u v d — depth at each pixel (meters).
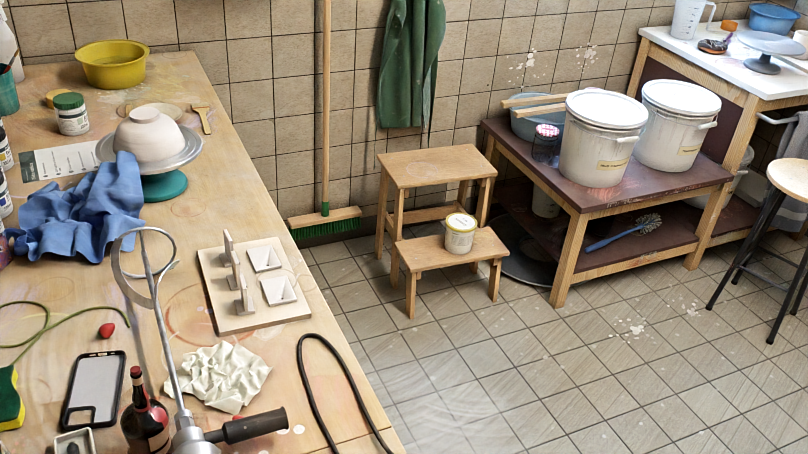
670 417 2.239
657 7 2.910
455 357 2.393
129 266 1.278
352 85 2.503
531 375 2.350
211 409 1.022
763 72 2.555
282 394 1.056
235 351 1.096
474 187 3.055
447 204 3.040
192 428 0.913
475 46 2.632
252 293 1.224
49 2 1.932
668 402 2.292
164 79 1.971
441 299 2.642
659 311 2.678
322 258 2.796
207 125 1.746
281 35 2.284
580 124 2.327
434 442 2.091
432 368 2.342
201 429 0.926
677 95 2.525
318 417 1.017
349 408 1.043
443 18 2.360
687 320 2.646
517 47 2.719
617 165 2.383
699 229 2.810
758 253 3.060
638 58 2.943
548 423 2.183
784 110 3.193
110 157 1.393
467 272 2.791
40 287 1.212
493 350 2.435
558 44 2.797
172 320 1.170
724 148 2.633
